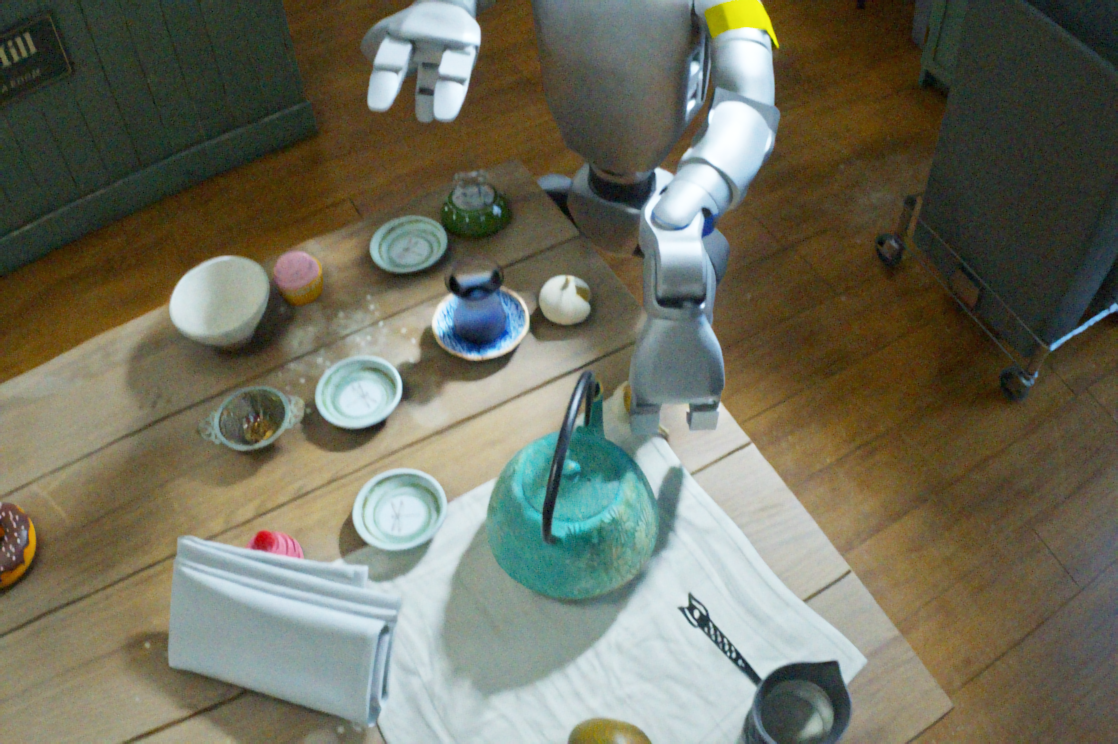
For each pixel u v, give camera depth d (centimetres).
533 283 115.9
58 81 206.8
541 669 87.4
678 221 84.5
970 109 172.1
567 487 85.6
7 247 230.7
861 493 186.6
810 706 83.4
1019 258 177.6
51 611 92.0
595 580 86.6
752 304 217.0
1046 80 148.0
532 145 253.1
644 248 87.7
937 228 199.3
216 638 85.2
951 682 161.3
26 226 230.2
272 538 88.6
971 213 185.8
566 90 114.5
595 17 103.1
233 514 98.6
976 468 188.3
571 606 91.1
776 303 216.9
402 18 83.7
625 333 110.7
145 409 107.3
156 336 114.0
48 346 219.8
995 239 182.1
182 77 226.3
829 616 89.0
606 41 104.4
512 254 118.9
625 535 85.6
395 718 84.9
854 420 197.0
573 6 103.7
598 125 116.4
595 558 84.9
